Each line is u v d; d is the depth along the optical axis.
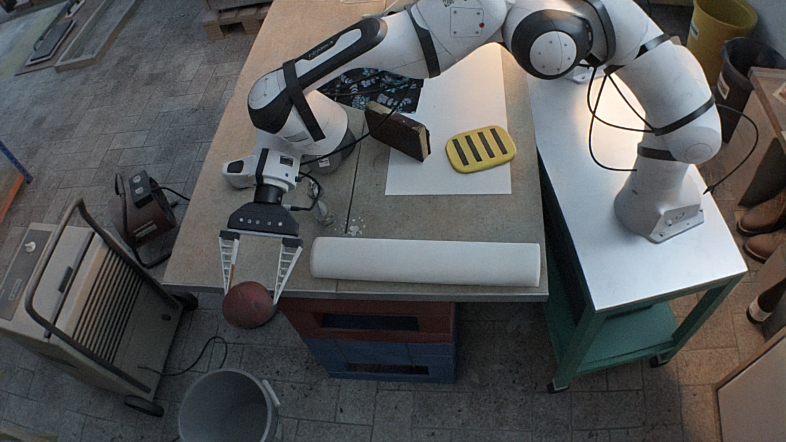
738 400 1.198
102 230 1.355
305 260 1.046
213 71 2.733
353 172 1.158
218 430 1.570
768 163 1.532
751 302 1.526
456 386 1.575
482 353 1.623
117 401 1.700
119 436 1.619
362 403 1.590
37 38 3.620
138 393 1.547
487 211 1.044
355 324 1.366
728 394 1.268
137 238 1.890
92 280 1.344
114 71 2.971
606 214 1.096
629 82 0.763
